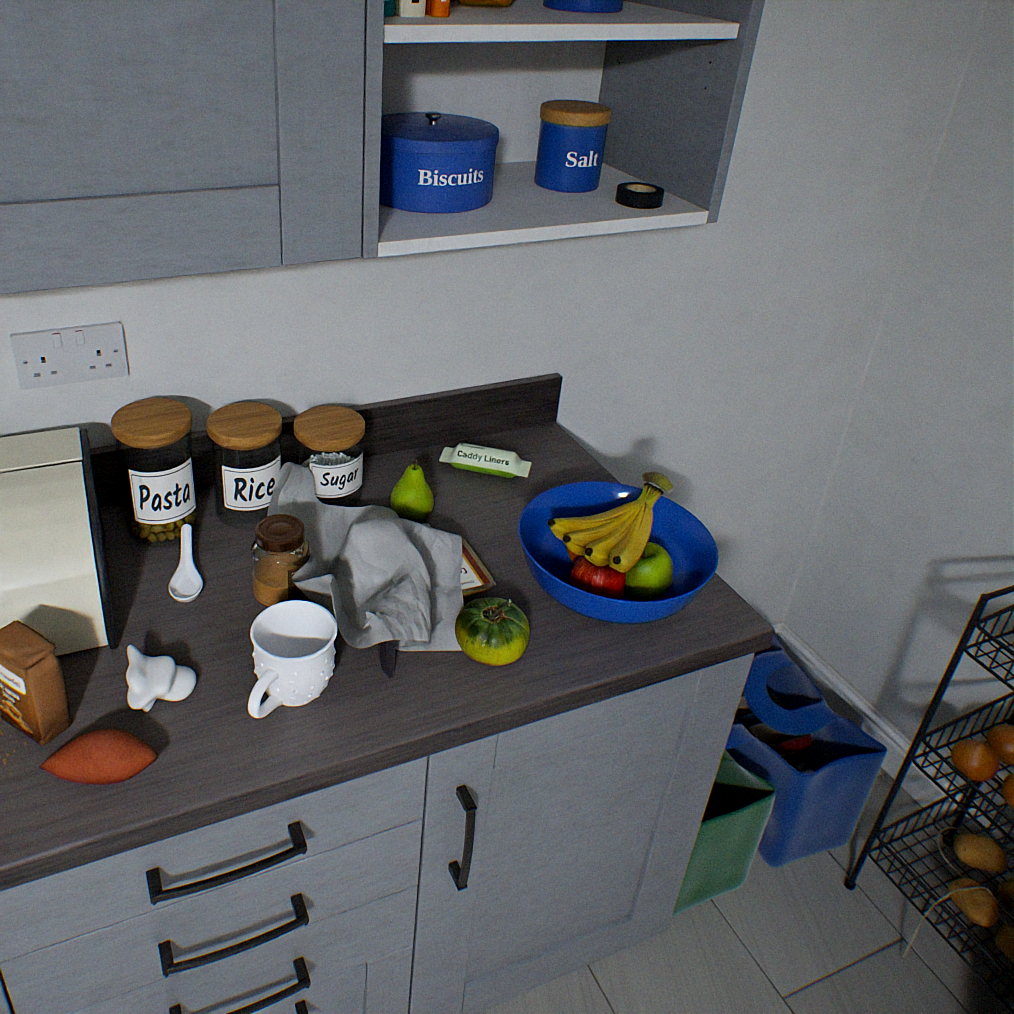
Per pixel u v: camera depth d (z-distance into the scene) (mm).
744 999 1656
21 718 998
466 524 1403
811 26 1510
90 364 1298
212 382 1397
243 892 1083
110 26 831
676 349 1749
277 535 1183
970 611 1858
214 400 1413
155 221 922
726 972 1697
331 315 1421
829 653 2240
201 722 1048
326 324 1426
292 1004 1246
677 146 1233
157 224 924
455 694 1102
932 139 1745
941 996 1676
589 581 1202
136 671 1051
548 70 1328
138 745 967
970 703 1892
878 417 1993
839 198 1724
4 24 798
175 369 1363
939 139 1752
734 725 1832
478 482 1505
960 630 1886
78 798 955
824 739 1958
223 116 908
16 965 989
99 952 1033
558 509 1350
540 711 1106
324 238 1002
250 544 1337
